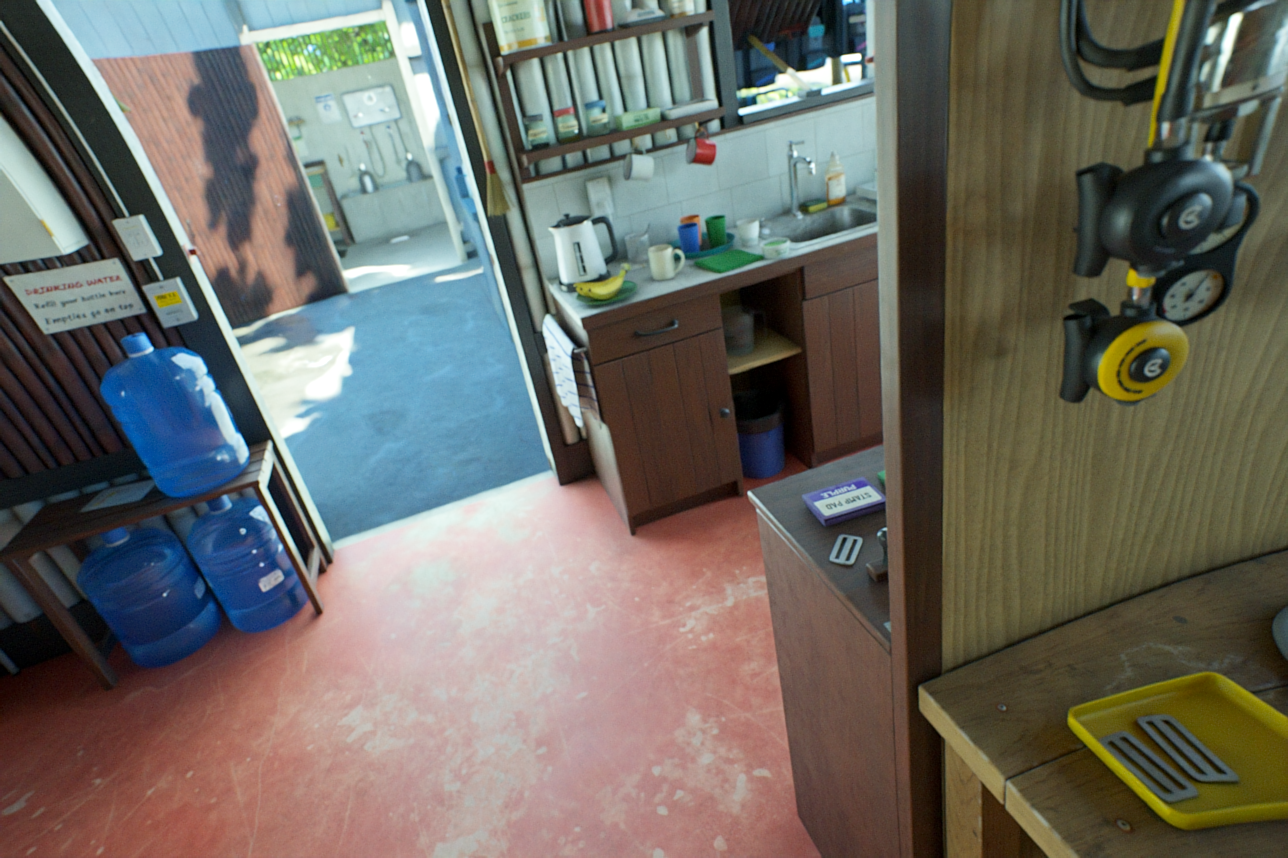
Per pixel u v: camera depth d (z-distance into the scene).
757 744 1.776
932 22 0.572
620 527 2.644
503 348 4.518
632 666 2.061
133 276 2.246
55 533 2.209
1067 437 0.806
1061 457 0.816
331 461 3.564
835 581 1.021
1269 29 0.527
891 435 0.747
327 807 1.851
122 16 5.408
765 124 2.624
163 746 2.146
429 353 4.682
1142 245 0.533
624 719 1.910
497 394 3.909
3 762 2.255
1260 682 0.836
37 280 2.161
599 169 2.505
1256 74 0.537
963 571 0.842
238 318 6.100
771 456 2.707
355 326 5.511
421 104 6.154
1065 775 0.766
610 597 2.327
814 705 1.262
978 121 0.619
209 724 2.181
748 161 2.658
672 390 2.379
